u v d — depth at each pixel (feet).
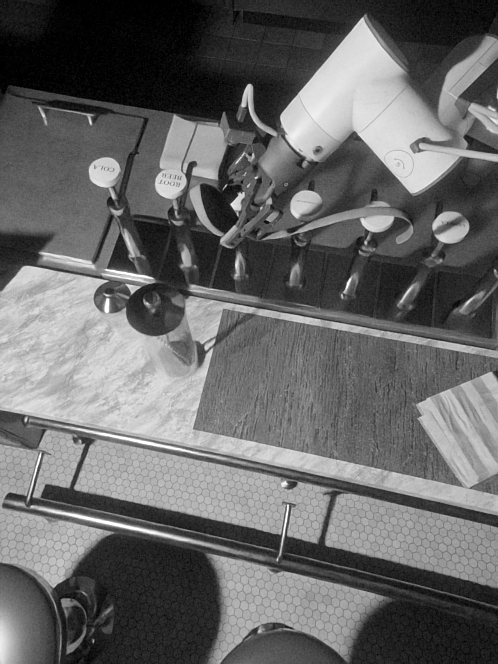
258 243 3.523
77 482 5.909
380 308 3.308
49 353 3.293
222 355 3.263
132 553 5.603
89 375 3.229
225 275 3.426
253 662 3.298
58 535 5.691
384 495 5.100
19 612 3.434
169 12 9.042
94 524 5.048
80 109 4.147
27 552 5.632
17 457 6.036
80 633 5.130
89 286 3.484
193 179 3.917
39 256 3.661
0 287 3.490
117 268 3.460
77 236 3.670
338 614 5.345
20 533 5.709
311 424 3.076
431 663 5.186
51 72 8.513
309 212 2.619
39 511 5.100
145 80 8.427
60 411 3.140
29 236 3.675
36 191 3.831
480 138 2.084
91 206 3.772
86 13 9.040
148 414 3.121
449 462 2.971
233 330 3.332
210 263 3.466
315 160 2.095
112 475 5.931
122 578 5.510
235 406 3.128
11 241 3.659
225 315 3.377
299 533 5.650
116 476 5.926
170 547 5.618
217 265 3.464
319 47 8.662
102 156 3.956
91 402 3.159
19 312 3.413
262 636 3.407
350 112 1.923
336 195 3.834
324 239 3.683
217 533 5.664
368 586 4.786
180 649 5.251
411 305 3.276
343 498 5.787
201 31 8.858
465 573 5.482
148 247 3.524
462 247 3.633
